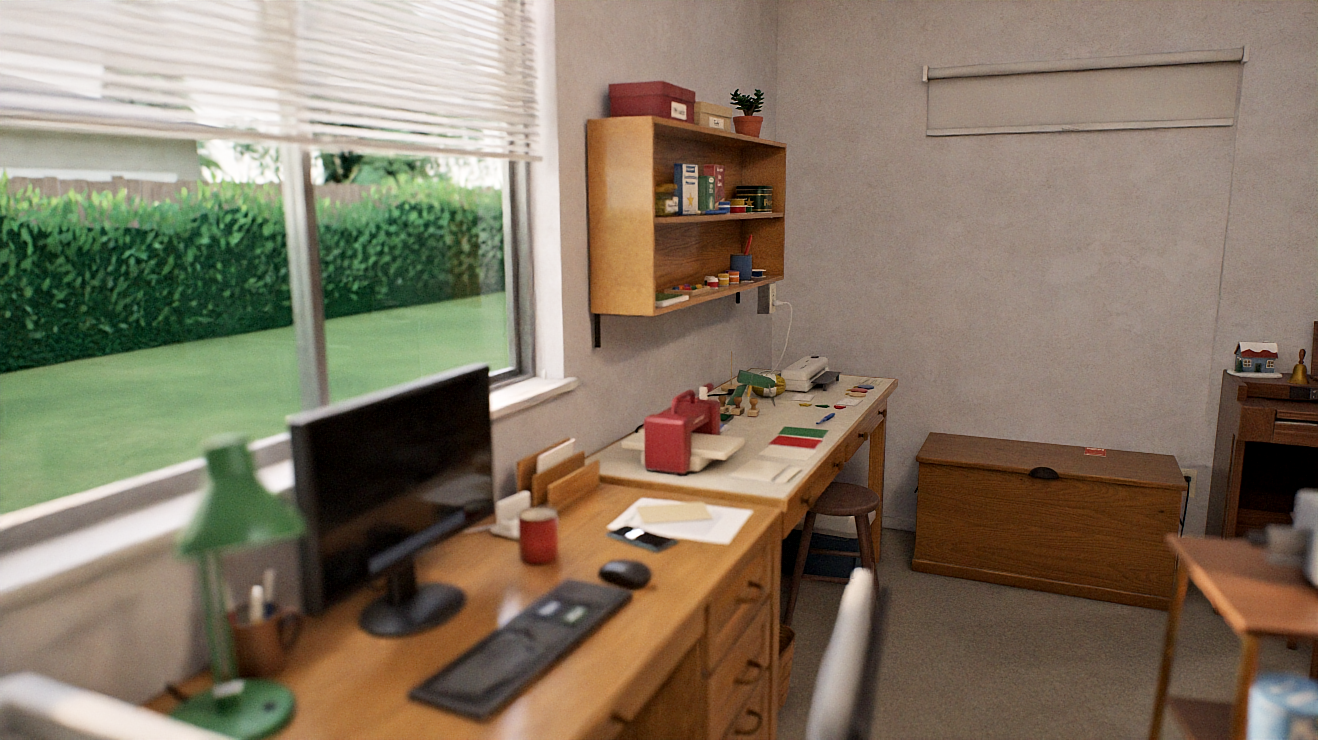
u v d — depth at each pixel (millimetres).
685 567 1746
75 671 1206
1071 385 3601
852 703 1065
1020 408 3697
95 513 1304
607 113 2482
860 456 4015
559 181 2272
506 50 2223
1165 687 1527
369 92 1682
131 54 1255
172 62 1321
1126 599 3231
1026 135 3515
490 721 1231
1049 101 3446
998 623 3101
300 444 1276
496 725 1221
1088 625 3083
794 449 2533
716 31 3191
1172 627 1504
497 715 1245
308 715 1248
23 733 954
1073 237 3507
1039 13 3425
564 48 2249
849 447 2893
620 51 2527
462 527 1656
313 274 1661
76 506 1283
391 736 1197
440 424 1571
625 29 2546
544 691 1306
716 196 2999
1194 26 3227
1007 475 3337
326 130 1601
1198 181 3303
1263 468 3316
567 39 2259
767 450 2524
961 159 3629
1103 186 3434
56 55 1163
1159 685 1533
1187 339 3404
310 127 1575
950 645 2949
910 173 3720
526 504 1969
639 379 2799
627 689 1342
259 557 1478
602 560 1783
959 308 3730
